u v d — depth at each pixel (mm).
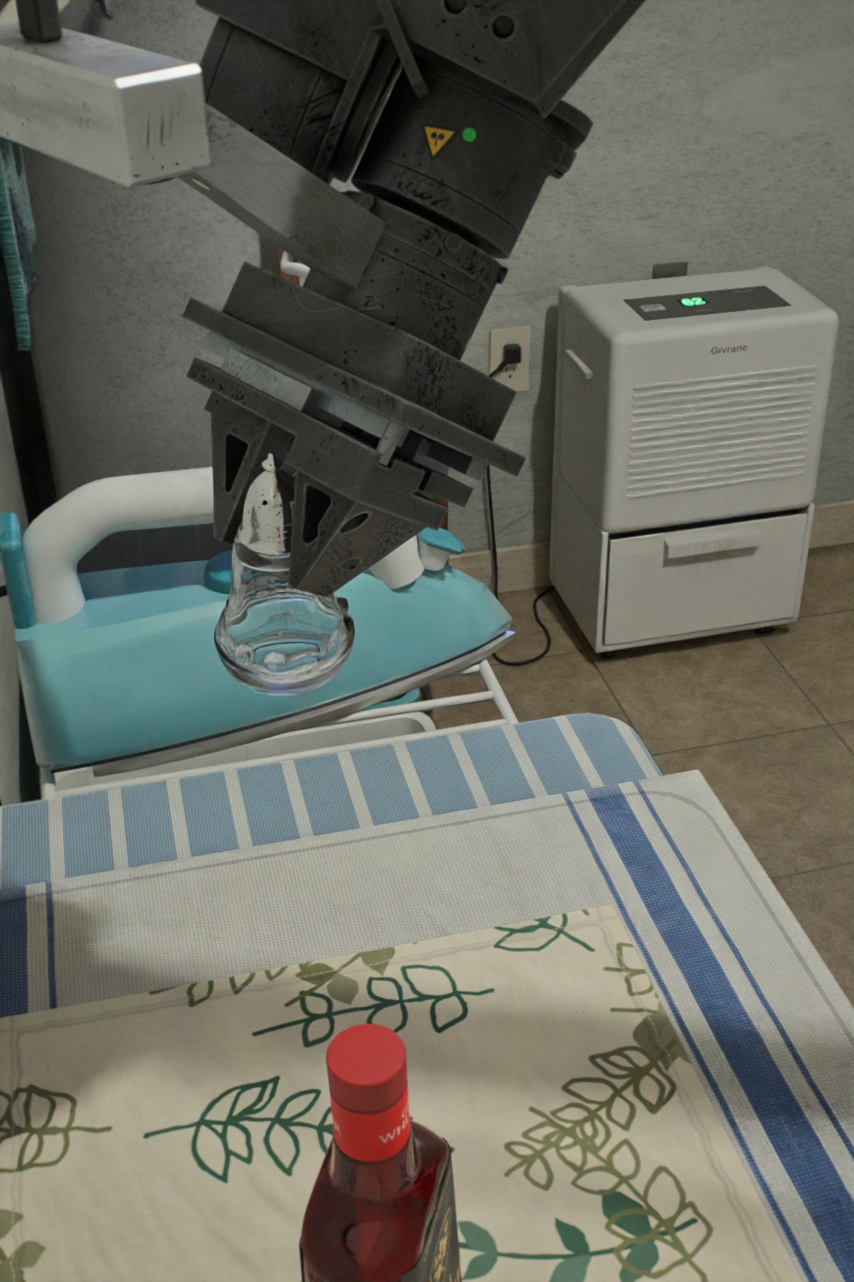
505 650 2450
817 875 1961
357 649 802
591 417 2206
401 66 465
